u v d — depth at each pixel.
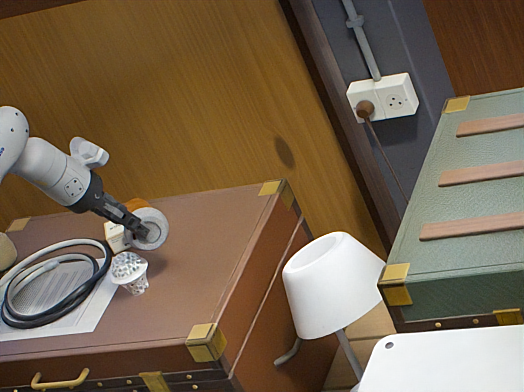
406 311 2.098
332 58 2.940
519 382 1.558
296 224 2.589
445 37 2.787
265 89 2.939
